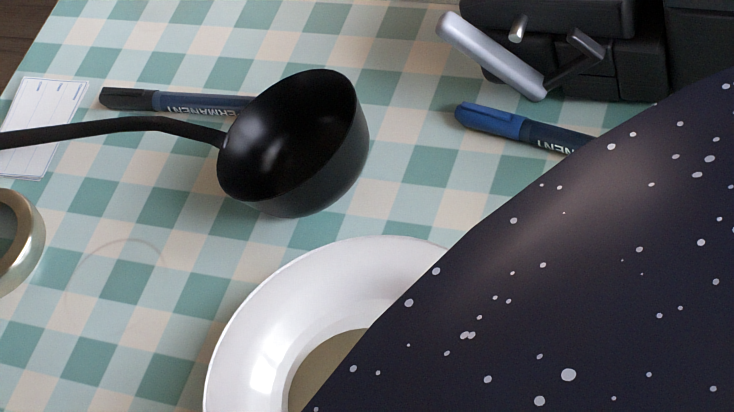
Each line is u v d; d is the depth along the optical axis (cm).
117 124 63.4
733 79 20.8
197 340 58.5
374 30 67.9
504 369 17.7
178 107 67.3
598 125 59.6
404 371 18.9
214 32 71.6
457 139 61.5
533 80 58.3
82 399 58.3
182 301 60.2
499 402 17.2
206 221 62.9
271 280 57.1
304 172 62.8
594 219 19.4
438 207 59.3
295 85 62.2
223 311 59.1
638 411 16.3
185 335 58.9
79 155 68.5
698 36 53.2
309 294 56.4
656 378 16.6
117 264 62.8
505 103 62.1
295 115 63.2
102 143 68.6
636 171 19.9
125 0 75.8
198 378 57.2
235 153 61.9
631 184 19.6
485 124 60.3
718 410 16.0
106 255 63.4
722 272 17.3
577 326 17.6
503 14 56.6
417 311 19.7
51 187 67.6
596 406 16.6
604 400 16.6
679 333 16.9
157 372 58.0
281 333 56.0
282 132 63.4
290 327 56.2
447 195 59.6
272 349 55.6
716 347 16.6
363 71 66.2
